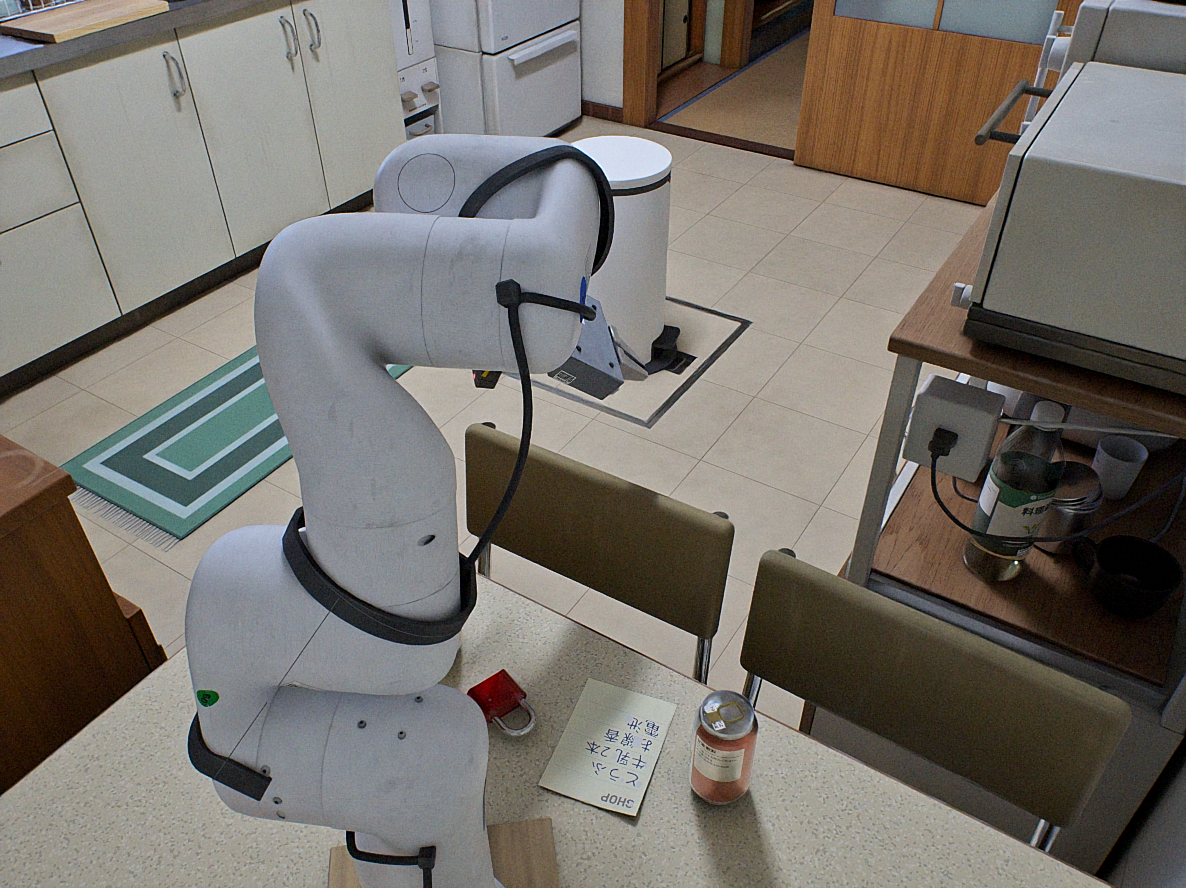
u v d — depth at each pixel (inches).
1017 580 54.07
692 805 35.02
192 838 34.19
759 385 106.53
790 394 105.12
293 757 22.49
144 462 96.46
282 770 22.49
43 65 94.13
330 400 18.64
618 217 96.33
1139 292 38.00
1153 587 52.40
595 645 40.92
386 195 23.34
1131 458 59.31
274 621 20.67
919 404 46.88
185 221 115.00
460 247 19.54
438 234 19.77
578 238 20.73
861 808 34.86
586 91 172.29
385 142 139.07
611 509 44.07
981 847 33.65
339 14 124.22
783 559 39.80
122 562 85.72
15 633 38.48
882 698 39.36
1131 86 43.69
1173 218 35.93
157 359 111.84
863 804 34.99
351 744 22.44
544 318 19.42
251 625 20.74
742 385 106.56
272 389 19.18
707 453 97.15
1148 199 36.03
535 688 39.19
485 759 23.65
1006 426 65.30
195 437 99.62
